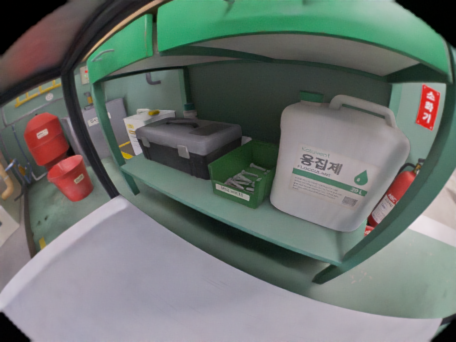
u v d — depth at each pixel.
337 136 0.274
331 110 0.312
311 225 0.448
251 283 0.314
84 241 0.383
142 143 0.701
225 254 0.605
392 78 0.275
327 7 0.057
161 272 0.334
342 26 0.074
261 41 0.210
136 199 0.860
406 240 0.534
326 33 0.093
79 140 0.366
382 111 0.257
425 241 0.487
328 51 0.210
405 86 0.306
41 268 0.257
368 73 0.355
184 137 0.542
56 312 0.151
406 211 0.177
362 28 0.062
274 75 0.588
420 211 0.159
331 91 0.514
